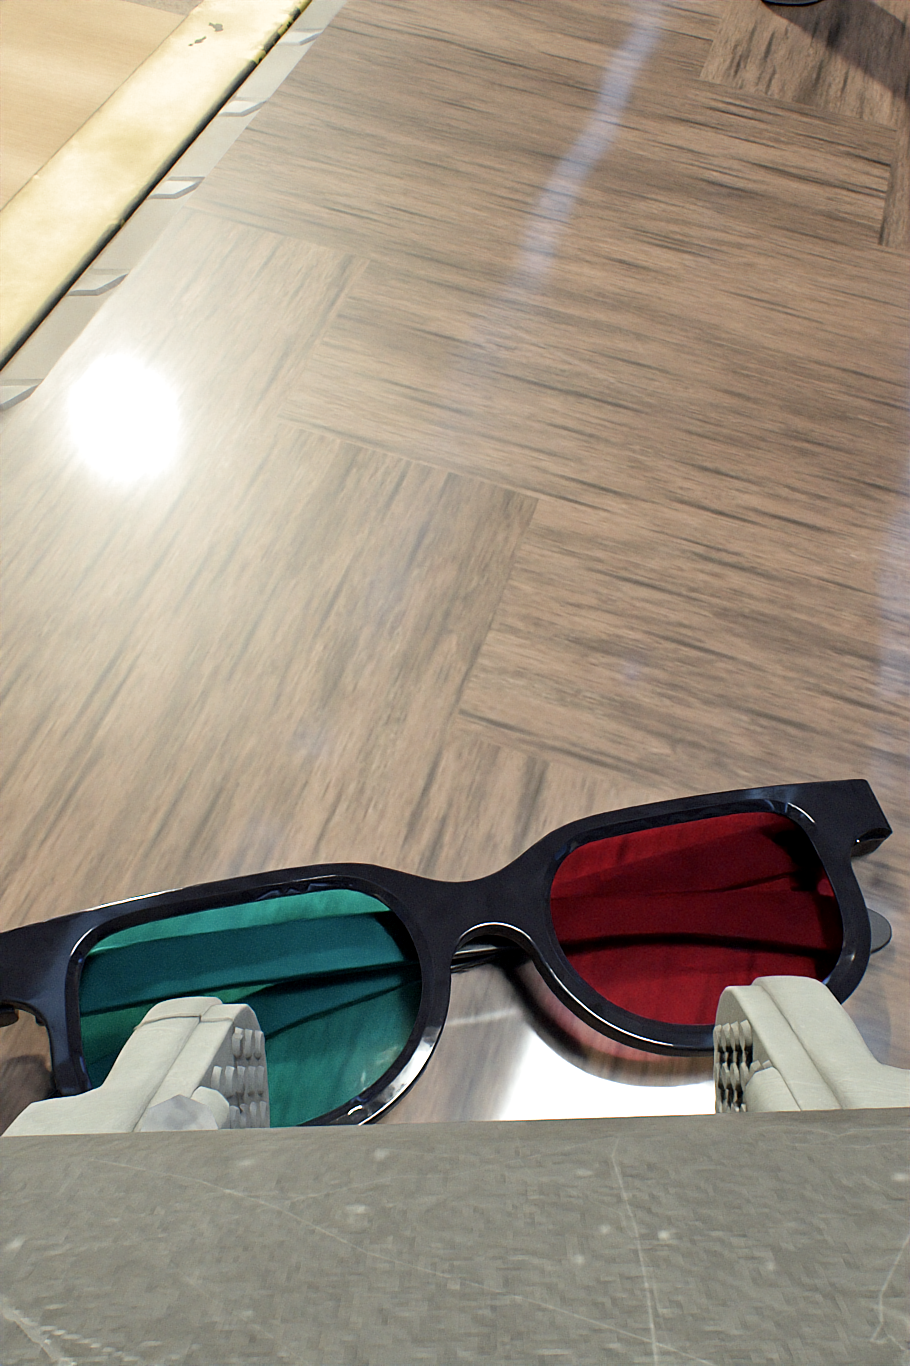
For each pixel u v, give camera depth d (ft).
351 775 0.627
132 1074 0.321
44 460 0.740
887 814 0.640
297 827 0.607
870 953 0.584
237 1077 0.353
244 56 1.041
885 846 0.628
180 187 0.922
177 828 0.601
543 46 1.088
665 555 0.736
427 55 1.062
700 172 0.988
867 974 0.585
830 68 1.108
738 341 0.863
